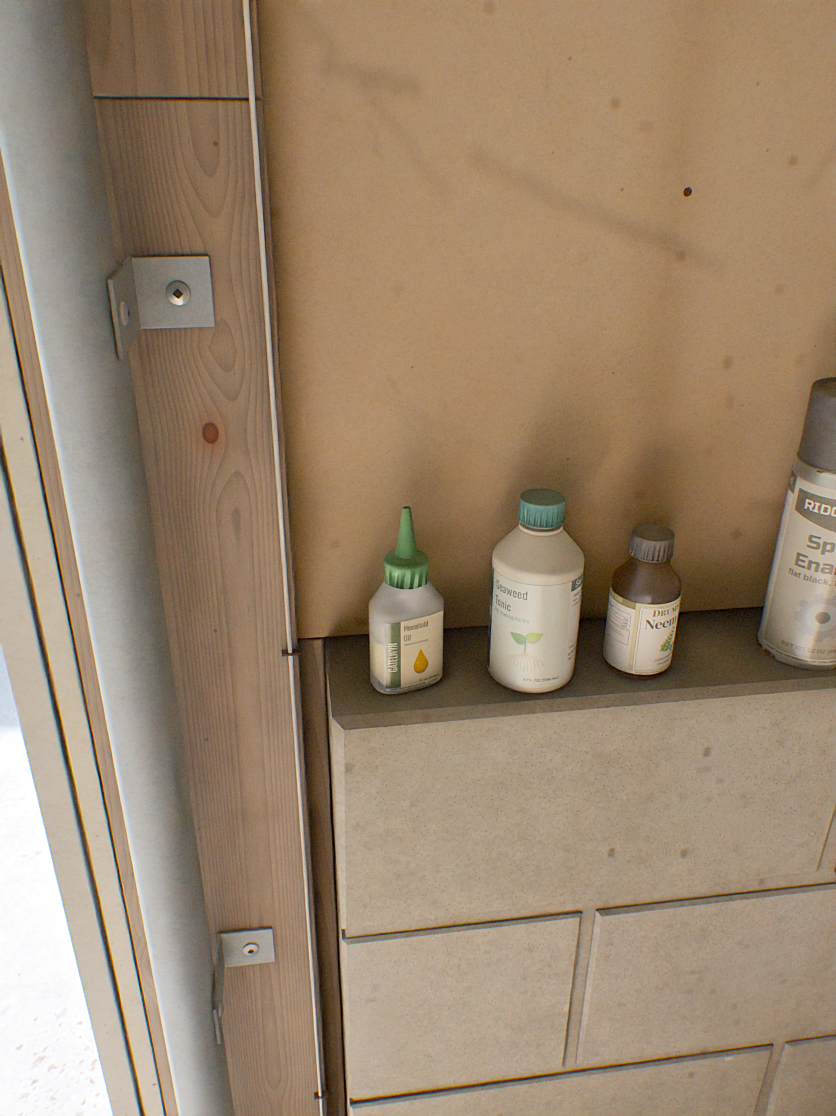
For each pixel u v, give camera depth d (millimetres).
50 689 633
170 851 598
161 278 519
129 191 499
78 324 442
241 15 469
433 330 596
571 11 525
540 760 644
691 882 725
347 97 528
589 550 689
